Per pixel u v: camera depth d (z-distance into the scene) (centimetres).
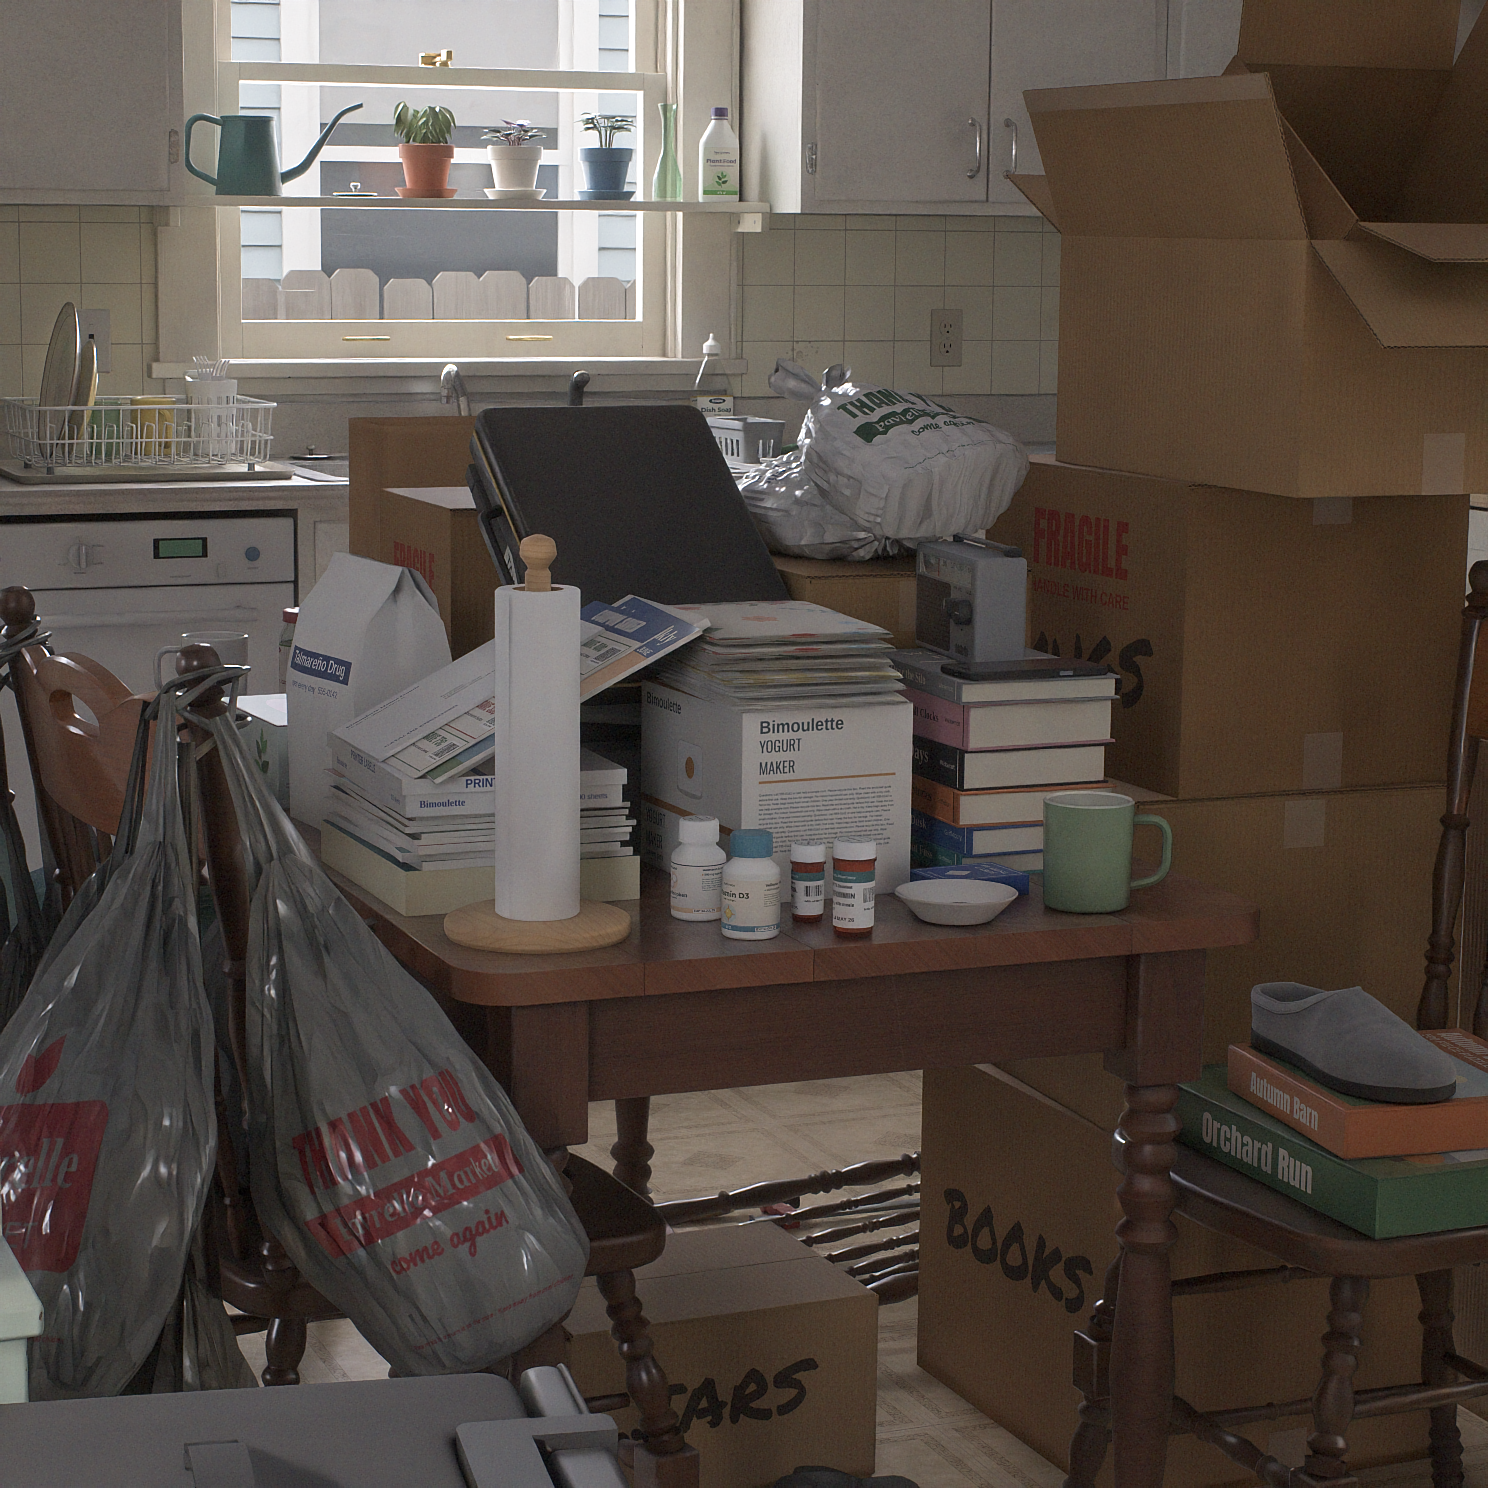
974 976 283.8
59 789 284.5
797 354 628.0
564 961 264.8
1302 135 335.4
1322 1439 286.9
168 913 242.6
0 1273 171.6
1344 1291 288.2
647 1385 290.1
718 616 296.1
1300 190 313.7
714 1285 346.8
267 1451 155.0
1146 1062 289.1
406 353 603.2
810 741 287.8
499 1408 161.1
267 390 588.4
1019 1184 356.7
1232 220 317.2
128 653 526.3
